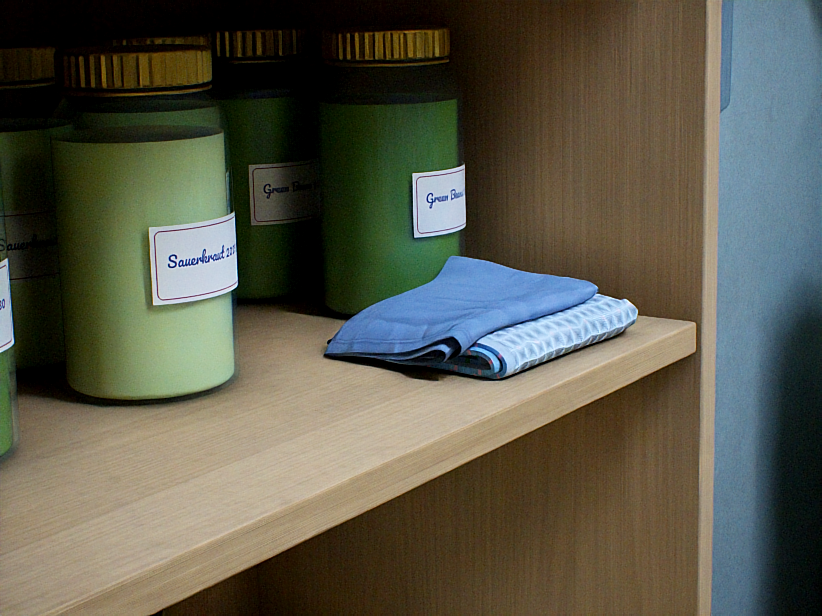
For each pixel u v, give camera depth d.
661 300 0.965
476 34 1.004
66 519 0.637
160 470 0.696
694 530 0.981
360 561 1.137
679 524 0.986
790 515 2.123
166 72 0.774
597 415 1.005
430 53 0.950
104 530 0.623
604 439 1.005
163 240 0.778
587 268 0.990
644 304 0.972
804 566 2.186
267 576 1.191
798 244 2.049
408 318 0.871
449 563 1.093
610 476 1.008
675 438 0.977
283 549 0.648
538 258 1.008
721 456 1.914
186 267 0.786
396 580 1.122
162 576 0.590
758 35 1.880
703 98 0.926
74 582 0.571
